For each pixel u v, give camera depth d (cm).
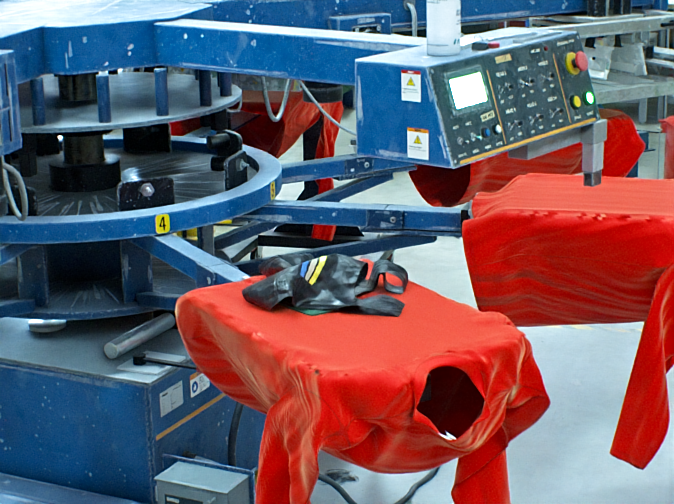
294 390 255.9
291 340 263.4
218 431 381.3
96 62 358.3
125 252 372.1
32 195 355.5
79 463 365.7
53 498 361.9
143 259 375.0
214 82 412.0
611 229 341.3
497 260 353.0
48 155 437.3
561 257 349.3
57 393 363.2
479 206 364.4
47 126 353.6
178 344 374.6
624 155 462.9
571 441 444.4
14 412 371.3
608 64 453.4
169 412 358.9
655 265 340.8
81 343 376.9
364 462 254.3
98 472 363.7
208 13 388.5
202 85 373.5
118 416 356.3
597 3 452.8
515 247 351.1
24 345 376.4
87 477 365.7
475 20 441.1
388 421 247.2
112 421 357.5
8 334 385.1
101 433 360.1
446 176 473.2
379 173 442.5
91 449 362.8
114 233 351.1
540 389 269.0
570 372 501.1
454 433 272.2
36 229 348.6
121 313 371.8
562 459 431.8
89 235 349.8
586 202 356.7
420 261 635.3
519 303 363.2
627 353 518.1
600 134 325.1
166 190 363.9
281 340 263.0
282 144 520.1
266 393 268.3
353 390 245.5
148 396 350.6
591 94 319.8
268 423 263.6
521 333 264.6
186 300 291.7
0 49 335.3
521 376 268.1
